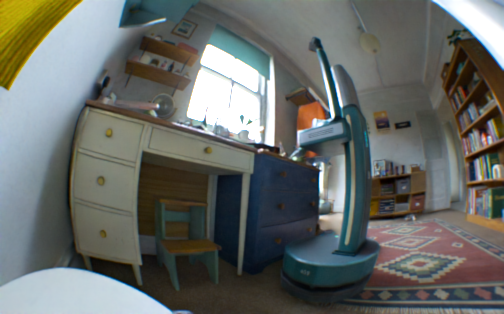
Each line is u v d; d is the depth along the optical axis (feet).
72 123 0.895
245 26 5.694
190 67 3.819
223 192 3.762
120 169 1.458
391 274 1.248
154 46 2.748
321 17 4.536
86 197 1.035
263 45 6.363
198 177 3.664
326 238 2.615
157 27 2.945
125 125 1.534
